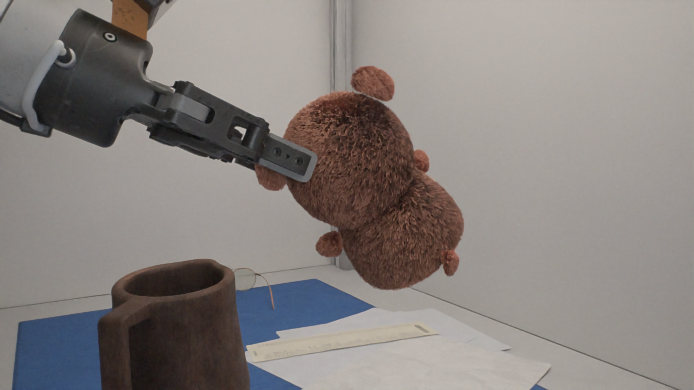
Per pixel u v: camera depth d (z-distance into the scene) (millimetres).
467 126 925
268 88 1187
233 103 1148
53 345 779
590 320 734
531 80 801
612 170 696
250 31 1155
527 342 789
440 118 985
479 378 663
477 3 890
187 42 1089
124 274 1061
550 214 783
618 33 680
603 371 688
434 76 994
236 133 402
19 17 283
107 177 1031
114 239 1046
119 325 387
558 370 691
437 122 993
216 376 449
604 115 702
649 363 665
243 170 1172
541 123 789
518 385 645
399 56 1086
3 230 950
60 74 292
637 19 657
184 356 434
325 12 1245
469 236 934
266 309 946
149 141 1066
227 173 1153
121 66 305
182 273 524
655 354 658
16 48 282
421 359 719
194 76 1101
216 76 1125
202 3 1098
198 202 1126
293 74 1215
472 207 924
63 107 301
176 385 431
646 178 657
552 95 770
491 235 888
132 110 318
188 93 292
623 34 674
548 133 780
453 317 903
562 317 774
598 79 707
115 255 1049
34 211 972
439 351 747
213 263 522
